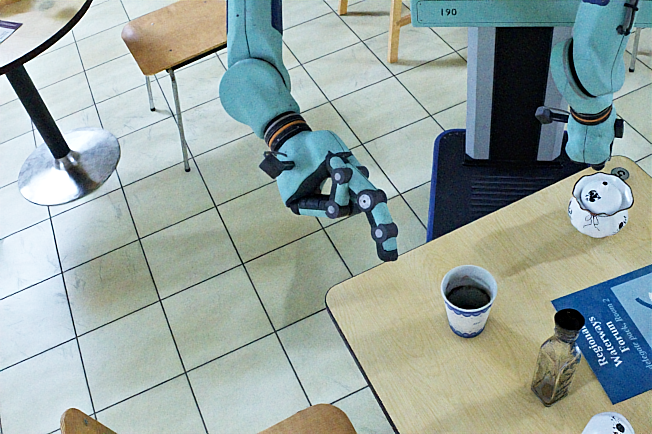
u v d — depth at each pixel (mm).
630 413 999
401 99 2673
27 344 2154
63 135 2817
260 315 2104
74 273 2325
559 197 1294
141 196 2526
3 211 2589
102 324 2166
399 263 1247
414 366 1108
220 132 2699
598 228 1175
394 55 2807
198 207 2446
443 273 1219
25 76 2343
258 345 2035
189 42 2353
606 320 1105
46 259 2388
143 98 2926
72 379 2045
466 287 1127
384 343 1144
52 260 2380
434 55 2828
